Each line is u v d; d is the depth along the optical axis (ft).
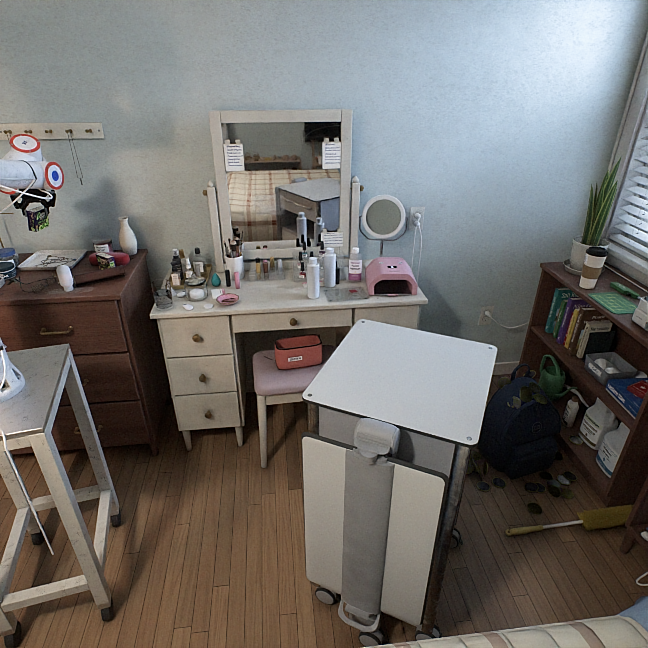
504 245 7.795
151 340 7.202
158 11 5.725
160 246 7.137
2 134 6.127
